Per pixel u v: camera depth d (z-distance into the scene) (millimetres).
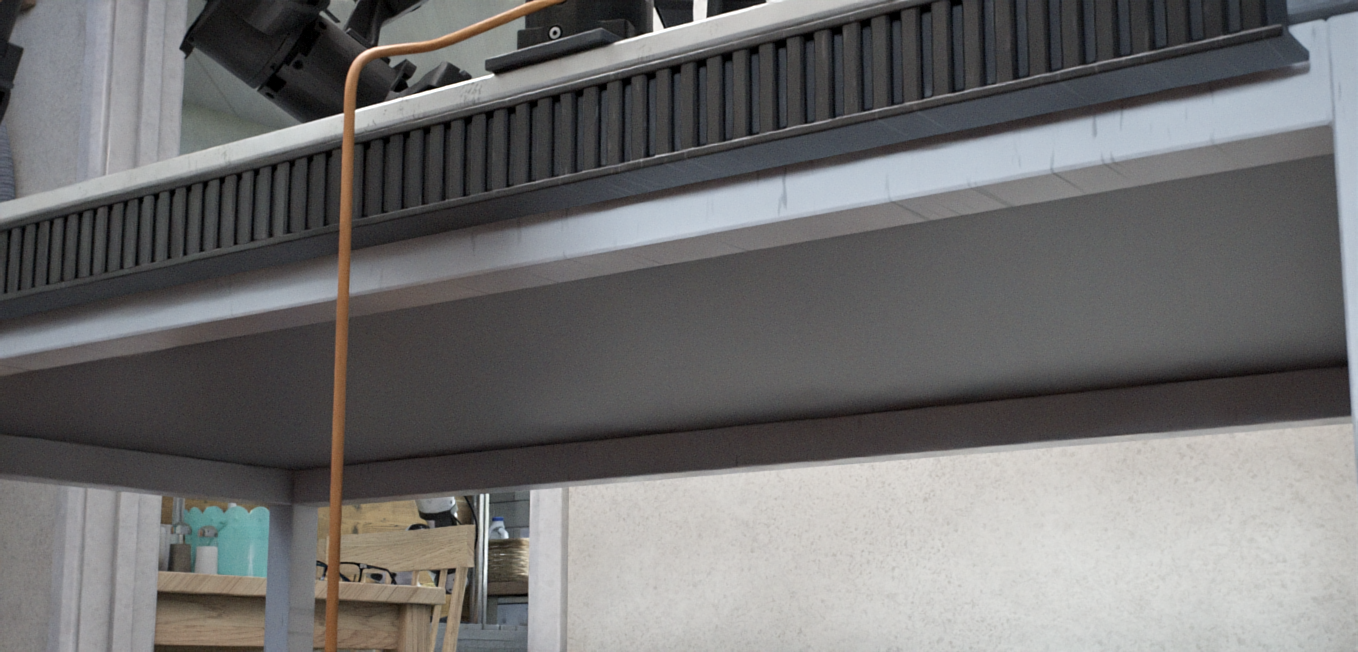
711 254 773
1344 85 590
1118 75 600
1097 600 1557
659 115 708
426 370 1276
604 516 1908
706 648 1802
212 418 1508
